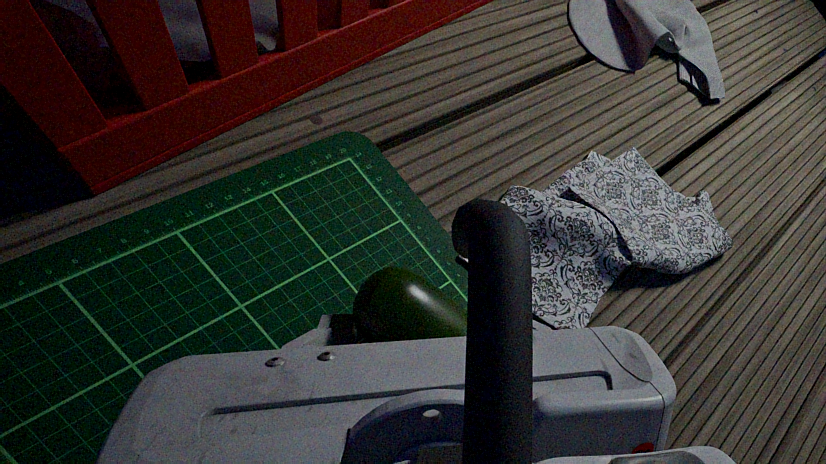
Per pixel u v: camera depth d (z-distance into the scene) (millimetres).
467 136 341
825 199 534
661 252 363
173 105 224
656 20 432
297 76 276
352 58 304
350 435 148
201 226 245
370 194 291
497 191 338
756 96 534
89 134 204
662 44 467
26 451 193
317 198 276
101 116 202
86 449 201
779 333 430
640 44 439
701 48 491
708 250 397
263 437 146
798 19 640
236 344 237
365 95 314
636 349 208
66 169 216
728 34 546
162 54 201
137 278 227
